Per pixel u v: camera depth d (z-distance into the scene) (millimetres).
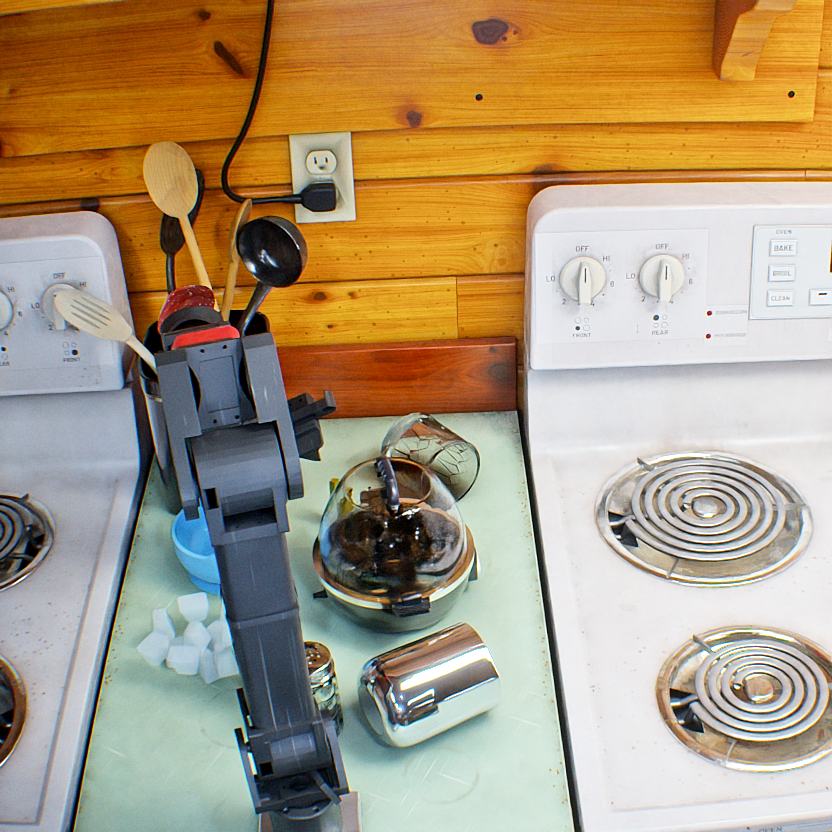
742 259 1432
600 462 1523
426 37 1342
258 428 873
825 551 1391
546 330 1447
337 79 1359
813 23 1369
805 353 1489
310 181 1440
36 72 1310
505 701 1218
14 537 1367
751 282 1443
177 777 1124
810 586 1344
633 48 1370
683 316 1455
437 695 1128
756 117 1429
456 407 1613
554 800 1117
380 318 1556
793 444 1549
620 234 1406
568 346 1458
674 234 1412
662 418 1534
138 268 1484
